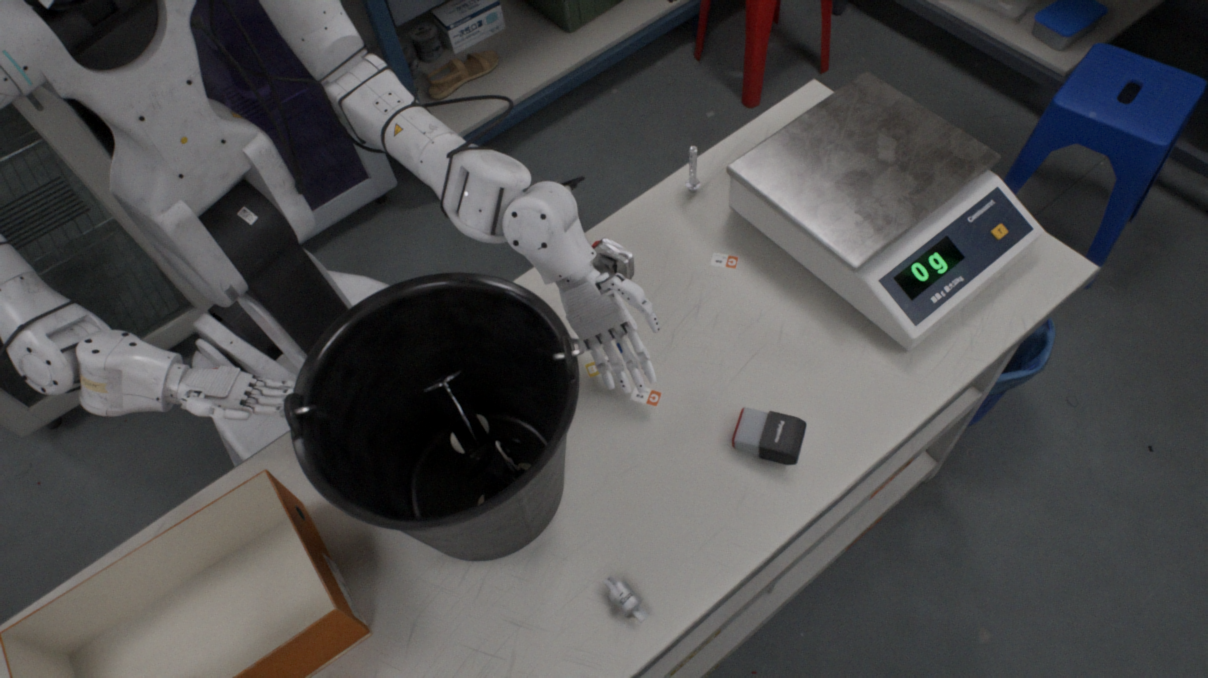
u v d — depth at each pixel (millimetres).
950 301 1129
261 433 1657
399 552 1059
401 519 807
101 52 926
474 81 2462
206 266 1196
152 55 972
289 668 934
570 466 1102
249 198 1252
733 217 1303
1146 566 1733
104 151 1770
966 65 2569
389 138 1131
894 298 1116
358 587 1040
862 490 1421
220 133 1116
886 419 1097
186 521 979
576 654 974
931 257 1140
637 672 958
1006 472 1868
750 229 1287
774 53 2676
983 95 2494
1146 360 1984
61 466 2094
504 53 2518
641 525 1050
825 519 1399
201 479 2039
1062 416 1927
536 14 2604
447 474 1103
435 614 1013
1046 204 2257
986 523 1811
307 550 942
